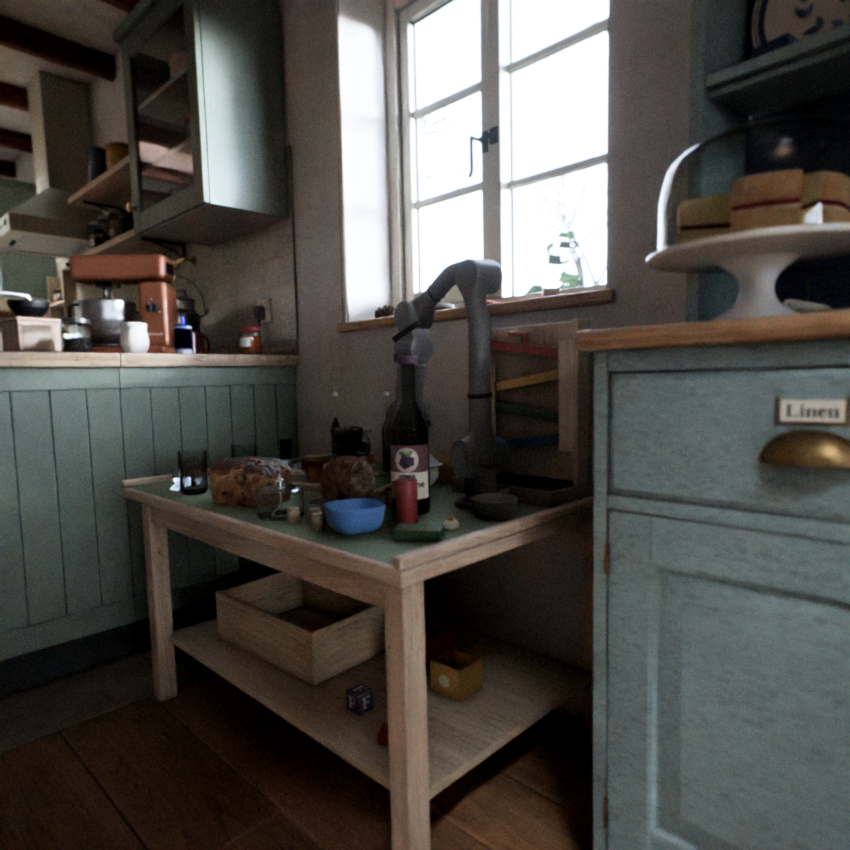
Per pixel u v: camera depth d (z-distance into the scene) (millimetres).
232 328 2471
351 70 1943
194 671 1765
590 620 1341
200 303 2649
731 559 760
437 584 1782
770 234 696
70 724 1501
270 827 1136
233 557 2047
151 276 2025
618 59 1284
